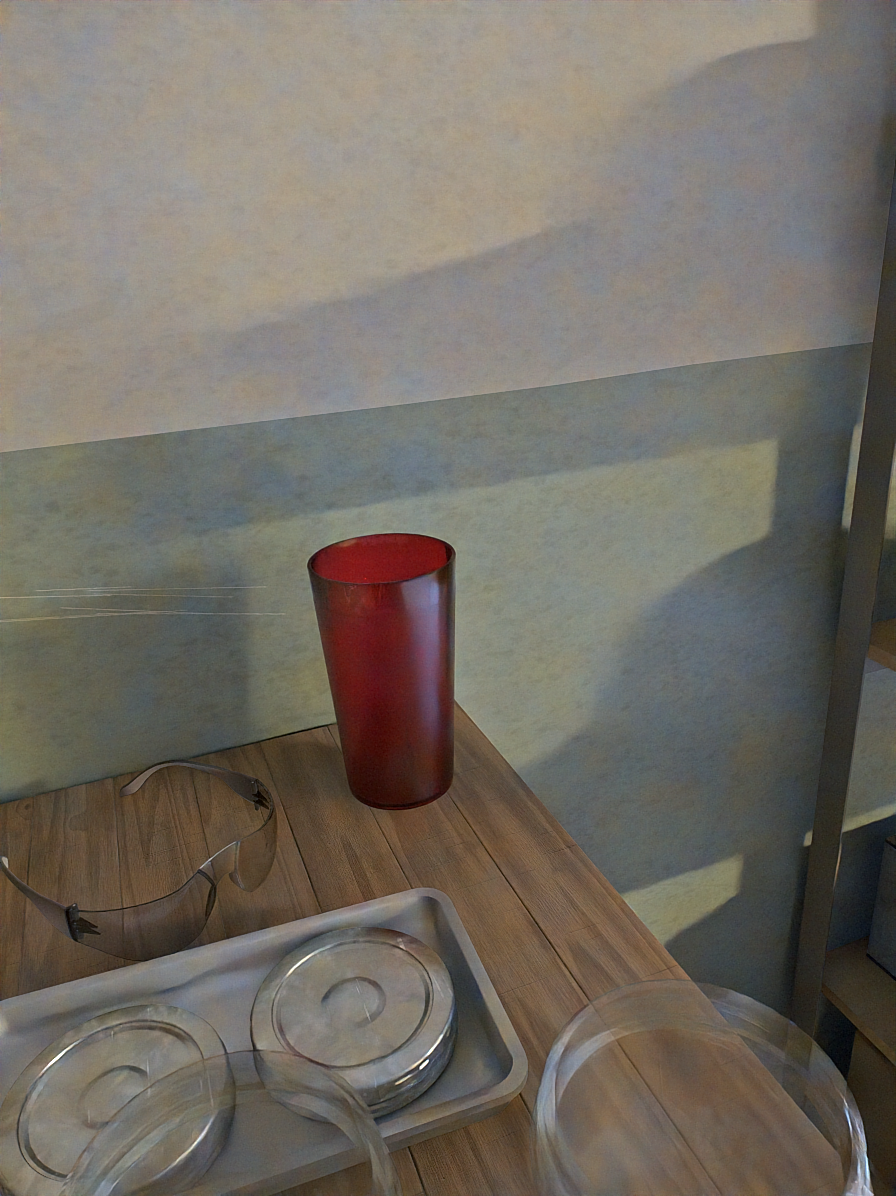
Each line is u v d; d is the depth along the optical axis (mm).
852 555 743
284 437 559
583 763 744
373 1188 323
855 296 685
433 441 597
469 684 674
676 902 846
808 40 599
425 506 611
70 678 561
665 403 654
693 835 824
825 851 844
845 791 804
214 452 547
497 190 557
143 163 481
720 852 845
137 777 554
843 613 765
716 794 816
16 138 457
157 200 490
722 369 663
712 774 805
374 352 562
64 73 455
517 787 550
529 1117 346
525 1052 373
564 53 543
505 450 619
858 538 733
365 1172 329
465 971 394
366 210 532
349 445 577
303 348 545
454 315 573
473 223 558
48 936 452
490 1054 364
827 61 610
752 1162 324
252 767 587
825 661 810
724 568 729
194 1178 323
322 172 516
